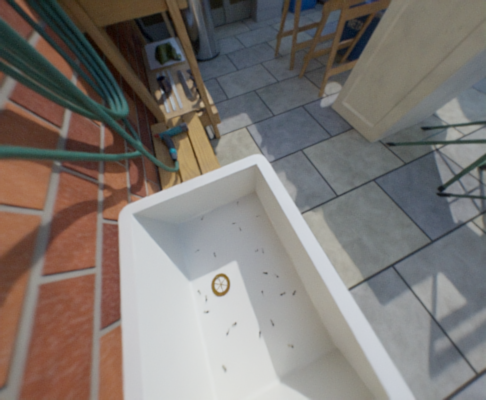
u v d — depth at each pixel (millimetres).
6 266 157
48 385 150
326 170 879
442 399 476
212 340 344
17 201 185
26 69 209
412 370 508
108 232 284
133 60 955
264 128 1067
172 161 577
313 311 353
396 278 626
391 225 719
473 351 517
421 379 498
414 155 879
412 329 553
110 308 233
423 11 552
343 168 876
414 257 654
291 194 829
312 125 1045
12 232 170
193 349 305
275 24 1820
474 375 493
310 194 820
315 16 1839
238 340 340
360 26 1175
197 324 353
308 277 309
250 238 437
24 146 216
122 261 259
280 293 373
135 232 288
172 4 457
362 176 845
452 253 649
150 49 1214
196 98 911
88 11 420
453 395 478
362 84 846
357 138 966
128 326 218
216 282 394
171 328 273
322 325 341
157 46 1043
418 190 785
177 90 963
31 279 171
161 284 296
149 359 212
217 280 396
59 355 165
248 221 460
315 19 1801
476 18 464
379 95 791
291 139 1004
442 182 794
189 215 451
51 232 204
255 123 1097
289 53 1497
